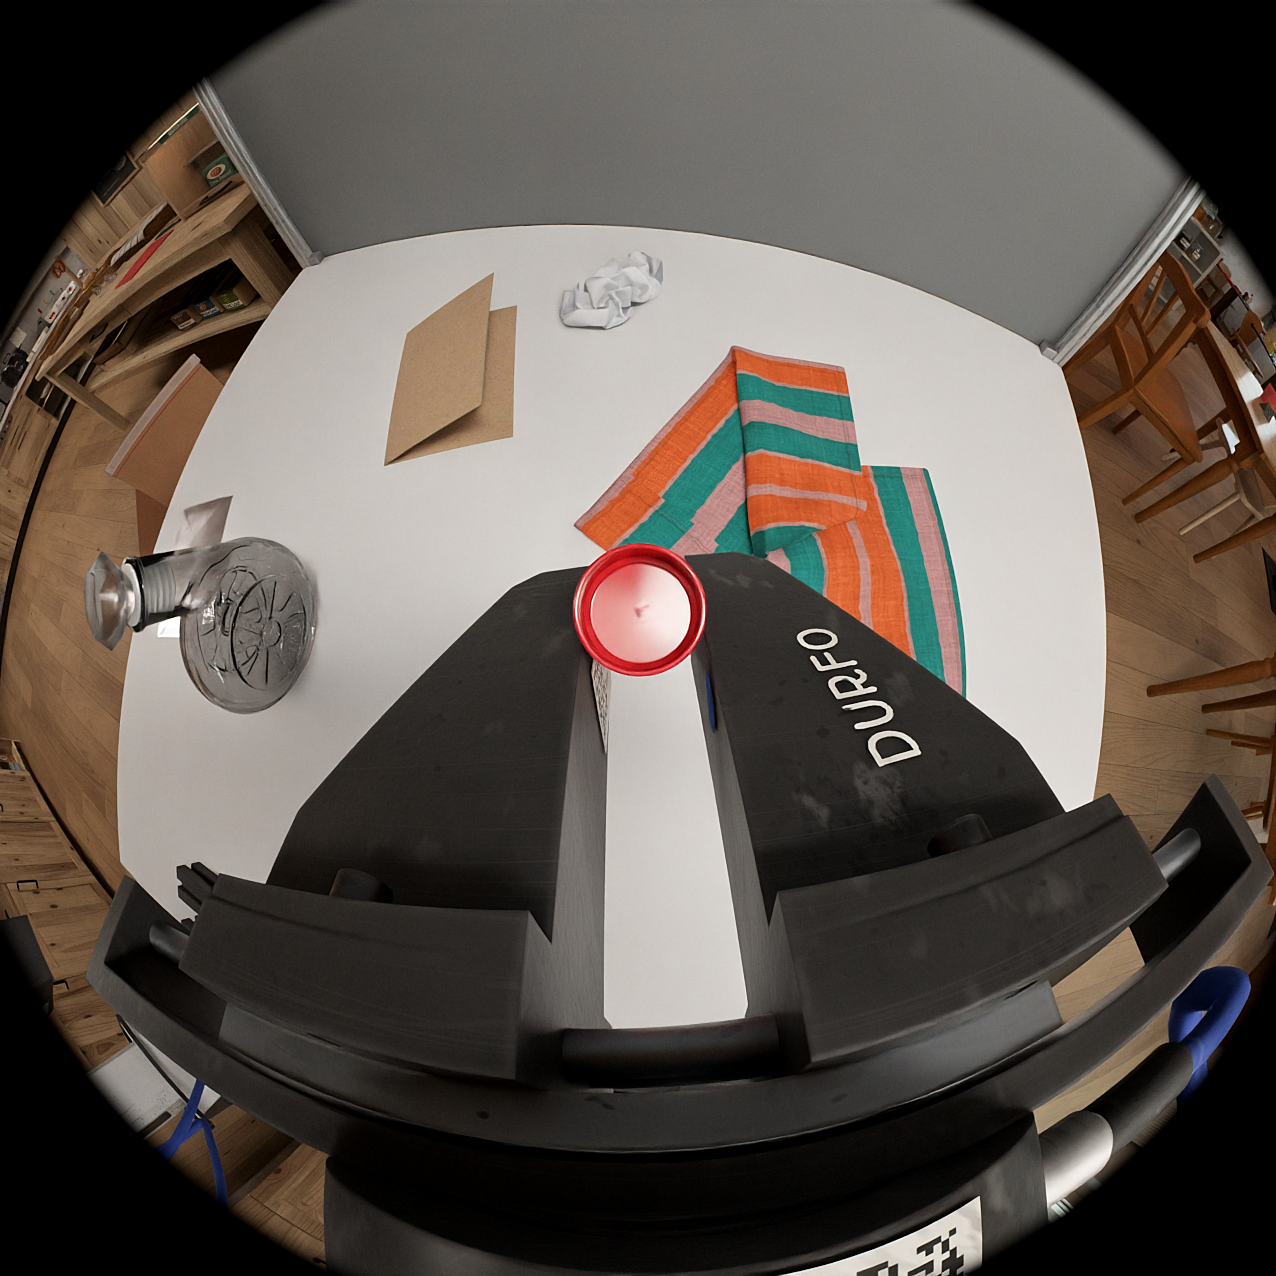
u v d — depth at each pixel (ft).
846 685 0.191
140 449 2.619
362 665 1.199
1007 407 1.317
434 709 0.203
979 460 1.275
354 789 0.165
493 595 1.223
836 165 0.998
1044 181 0.644
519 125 0.992
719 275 1.420
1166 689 3.077
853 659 0.204
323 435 1.343
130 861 1.067
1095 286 0.919
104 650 3.769
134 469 2.688
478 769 0.171
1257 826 2.759
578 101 0.891
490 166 1.186
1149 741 3.305
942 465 1.271
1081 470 1.274
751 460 1.231
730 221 1.384
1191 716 3.304
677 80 0.778
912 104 0.627
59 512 4.407
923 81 0.514
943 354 1.356
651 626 0.252
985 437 1.291
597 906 0.185
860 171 0.989
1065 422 1.313
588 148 1.110
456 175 1.216
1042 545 1.222
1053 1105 2.370
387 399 1.355
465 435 1.311
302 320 1.481
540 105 0.903
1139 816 3.160
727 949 1.053
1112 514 3.779
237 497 1.320
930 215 1.055
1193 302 1.201
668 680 1.177
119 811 1.107
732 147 1.035
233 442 1.372
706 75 0.742
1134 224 0.524
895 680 0.189
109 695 3.652
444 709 0.203
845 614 0.235
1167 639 3.496
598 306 1.324
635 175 1.227
